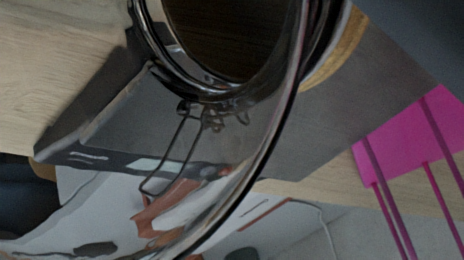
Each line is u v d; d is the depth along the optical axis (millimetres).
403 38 73
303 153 468
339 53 235
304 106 408
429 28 59
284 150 457
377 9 69
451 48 60
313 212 1196
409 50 78
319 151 470
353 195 701
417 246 1094
